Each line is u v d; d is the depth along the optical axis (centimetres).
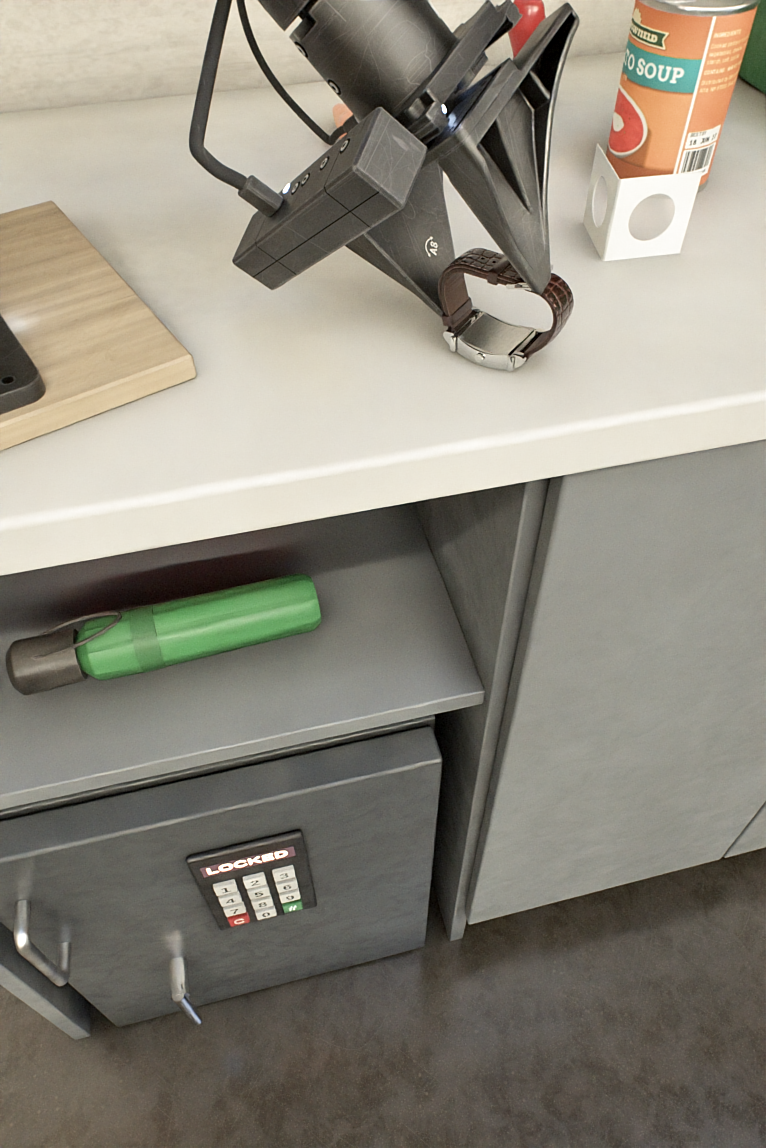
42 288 46.5
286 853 75.2
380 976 109.1
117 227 54.3
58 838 66.4
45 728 63.7
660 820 89.7
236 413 41.3
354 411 41.4
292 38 37.2
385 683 66.1
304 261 38.3
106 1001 96.1
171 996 88.7
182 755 62.1
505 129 37.2
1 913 72.1
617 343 45.1
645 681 64.5
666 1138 97.2
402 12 35.6
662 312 47.1
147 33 66.6
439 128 35.0
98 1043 104.2
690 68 50.3
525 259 38.3
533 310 47.3
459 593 68.2
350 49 36.1
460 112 35.5
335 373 43.5
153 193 57.5
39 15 64.0
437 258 44.5
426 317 46.9
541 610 53.5
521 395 42.1
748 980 108.4
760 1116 98.5
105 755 62.1
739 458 46.8
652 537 50.5
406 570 74.0
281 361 44.2
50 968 74.1
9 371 39.6
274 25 68.3
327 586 72.9
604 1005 106.6
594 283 49.2
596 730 68.9
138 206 56.3
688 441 43.2
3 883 68.0
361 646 68.5
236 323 46.7
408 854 84.7
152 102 68.6
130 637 63.6
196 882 77.2
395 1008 106.5
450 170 35.6
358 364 44.0
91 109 67.7
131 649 63.5
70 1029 100.6
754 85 69.2
